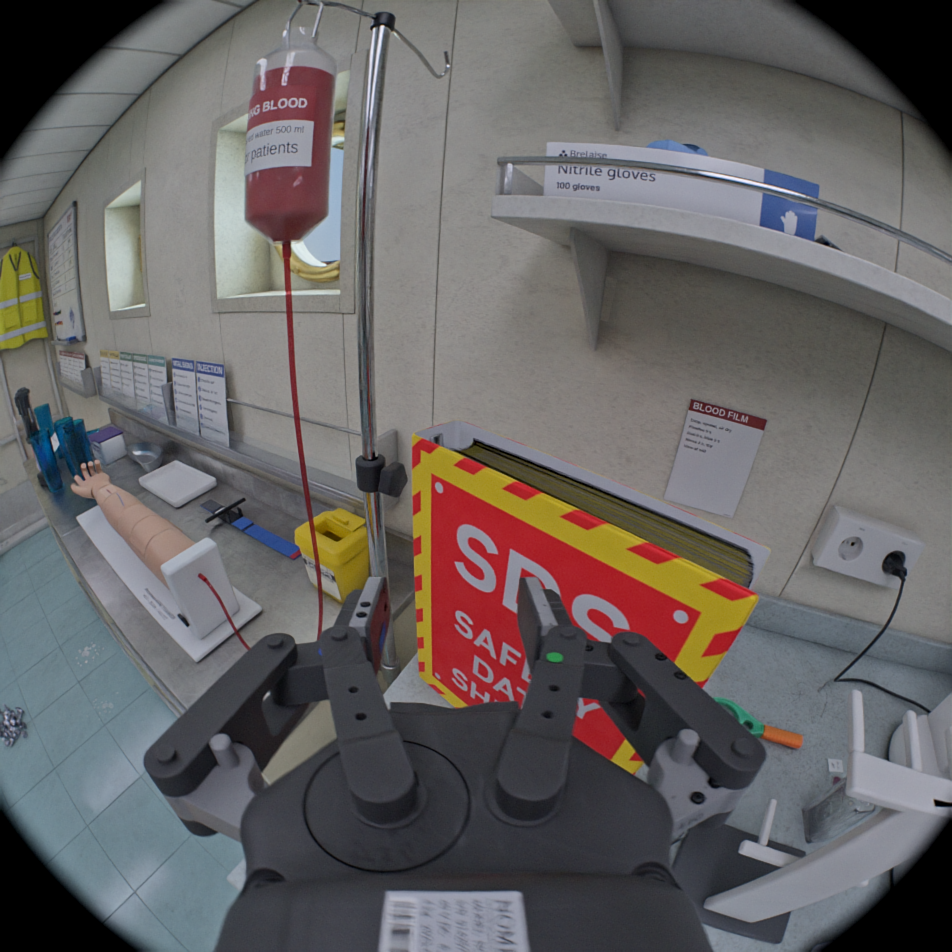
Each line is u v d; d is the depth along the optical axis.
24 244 1.282
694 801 0.063
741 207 0.243
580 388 0.542
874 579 0.403
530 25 0.330
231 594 0.624
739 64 0.259
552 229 0.328
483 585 0.314
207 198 0.683
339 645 0.108
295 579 0.757
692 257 0.347
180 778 0.057
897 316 0.240
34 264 1.367
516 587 0.288
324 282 0.827
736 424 0.463
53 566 1.567
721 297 0.412
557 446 0.593
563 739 0.071
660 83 0.317
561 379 0.548
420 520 0.344
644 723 0.094
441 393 0.641
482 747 0.077
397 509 0.793
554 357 0.539
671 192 0.263
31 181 0.798
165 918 0.490
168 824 0.755
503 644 0.322
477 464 0.276
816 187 0.204
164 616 0.601
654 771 0.076
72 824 0.595
